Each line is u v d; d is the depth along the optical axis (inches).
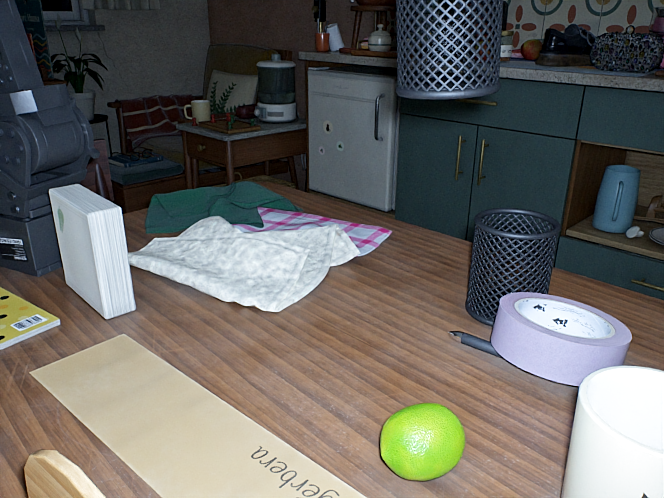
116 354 20.47
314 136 94.37
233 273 25.59
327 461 15.74
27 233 25.53
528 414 17.63
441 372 19.64
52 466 10.88
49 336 21.61
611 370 13.52
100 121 112.23
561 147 66.92
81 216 21.62
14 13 24.15
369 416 17.49
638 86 59.01
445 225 81.51
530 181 70.75
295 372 19.58
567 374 17.99
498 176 73.60
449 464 14.49
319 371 19.64
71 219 22.65
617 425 14.15
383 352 20.76
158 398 18.18
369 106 84.59
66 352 20.61
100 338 21.50
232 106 114.15
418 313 23.44
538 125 68.10
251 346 21.06
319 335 21.81
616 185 67.17
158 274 26.25
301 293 24.51
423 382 19.10
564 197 68.32
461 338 20.94
